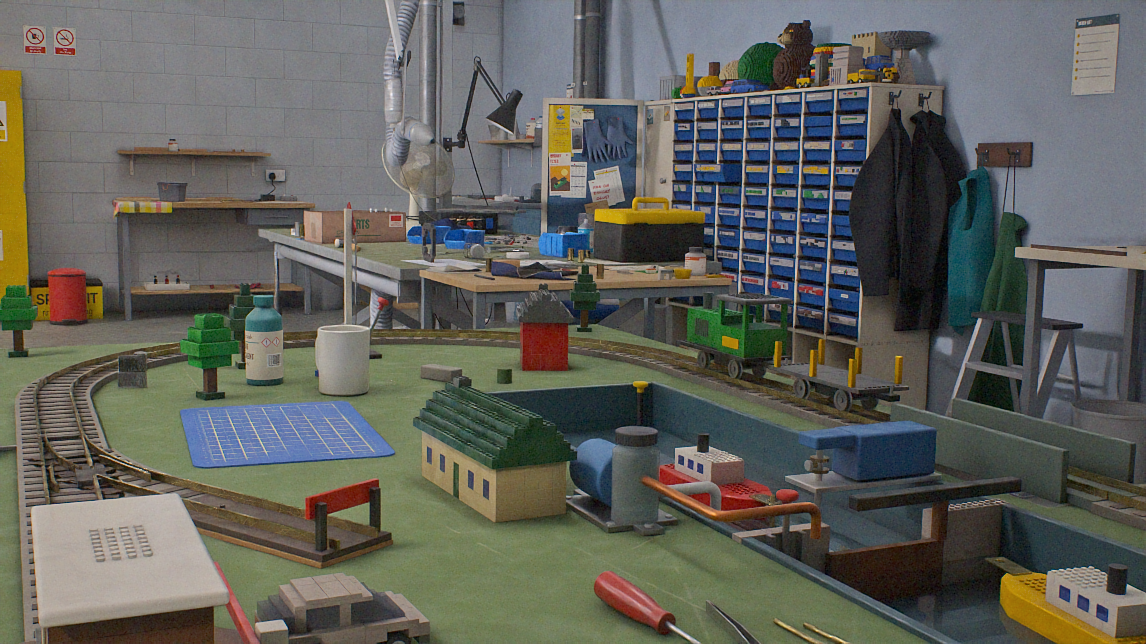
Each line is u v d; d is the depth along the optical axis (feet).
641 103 23.674
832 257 18.618
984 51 17.355
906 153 17.537
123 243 28.781
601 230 15.485
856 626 3.183
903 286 17.518
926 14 18.413
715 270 15.525
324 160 32.336
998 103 17.147
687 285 13.068
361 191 32.846
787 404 5.996
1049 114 16.318
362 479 4.575
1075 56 15.877
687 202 23.094
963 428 4.828
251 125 31.453
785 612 3.275
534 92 32.076
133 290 29.617
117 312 30.550
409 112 33.132
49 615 1.898
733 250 21.696
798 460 5.424
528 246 17.966
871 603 3.298
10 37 28.921
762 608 3.301
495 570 3.573
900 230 17.554
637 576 3.542
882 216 17.551
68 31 29.412
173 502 2.519
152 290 29.677
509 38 33.516
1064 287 16.191
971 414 5.256
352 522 3.791
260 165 31.667
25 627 2.983
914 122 17.903
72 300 28.052
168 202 28.964
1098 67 15.550
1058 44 16.137
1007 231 16.827
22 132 27.785
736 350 6.419
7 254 27.958
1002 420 5.092
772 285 19.960
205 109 30.938
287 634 2.581
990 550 4.319
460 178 33.956
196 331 5.982
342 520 3.815
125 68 30.046
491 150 34.234
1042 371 15.167
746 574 3.577
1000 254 16.876
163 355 7.143
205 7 30.647
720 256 21.430
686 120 22.816
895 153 17.557
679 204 22.688
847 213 18.635
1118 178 15.343
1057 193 16.242
